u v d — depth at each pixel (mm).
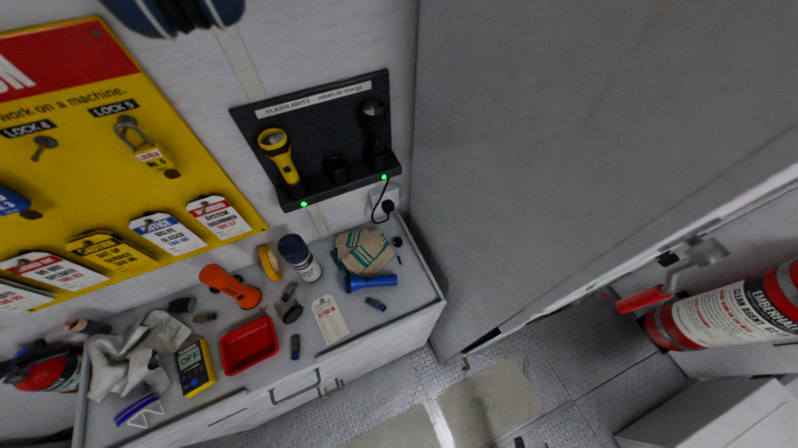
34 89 355
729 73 173
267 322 774
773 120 163
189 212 582
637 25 206
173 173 493
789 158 163
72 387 804
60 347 738
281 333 768
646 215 248
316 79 500
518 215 420
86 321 715
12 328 681
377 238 853
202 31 385
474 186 510
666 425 1236
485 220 517
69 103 379
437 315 905
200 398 692
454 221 653
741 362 1246
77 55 346
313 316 791
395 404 1446
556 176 327
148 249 641
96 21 330
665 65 200
